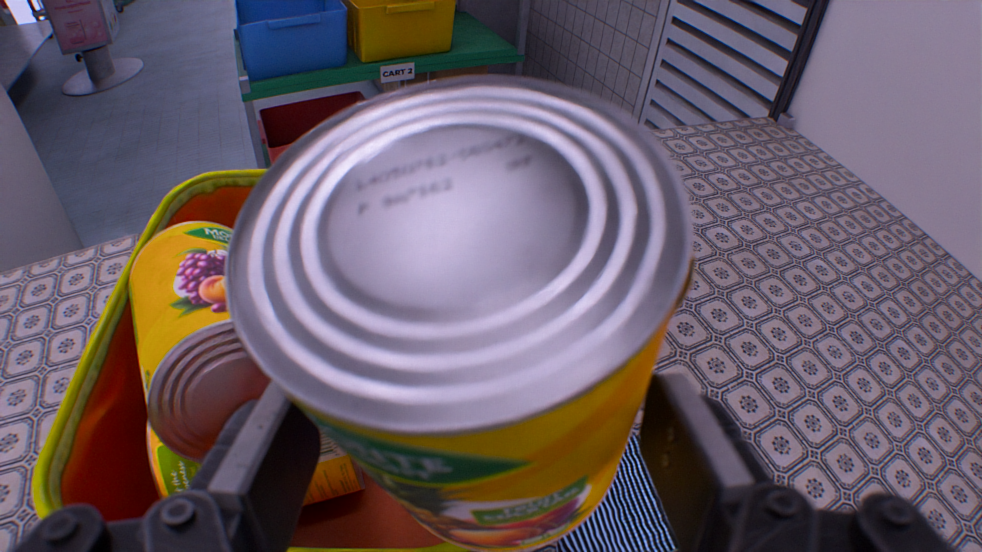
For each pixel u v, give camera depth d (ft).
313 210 0.281
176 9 11.601
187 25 10.600
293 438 0.313
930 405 1.238
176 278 0.671
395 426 0.197
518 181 0.277
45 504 0.501
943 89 1.657
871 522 0.204
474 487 0.264
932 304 1.561
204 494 0.228
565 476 0.291
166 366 0.566
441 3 4.582
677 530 0.293
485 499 0.286
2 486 0.853
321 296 0.242
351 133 0.322
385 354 0.222
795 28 3.512
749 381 1.271
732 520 0.238
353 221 0.271
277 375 0.220
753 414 1.198
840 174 2.149
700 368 1.291
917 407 1.231
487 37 5.421
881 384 1.287
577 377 0.207
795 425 1.180
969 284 1.674
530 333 0.222
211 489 0.236
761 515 0.219
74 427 0.609
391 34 4.581
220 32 10.189
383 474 0.278
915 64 1.733
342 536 0.899
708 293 1.493
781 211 1.855
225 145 6.827
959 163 1.679
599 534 0.939
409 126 0.319
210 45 9.611
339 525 0.913
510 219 0.261
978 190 1.632
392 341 0.224
